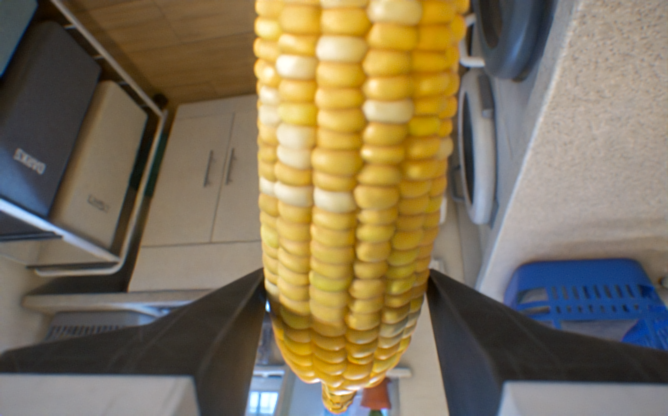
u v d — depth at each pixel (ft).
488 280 2.960
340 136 0.252
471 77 3.558
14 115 3.527
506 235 2.218
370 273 0.298
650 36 1.044
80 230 4.115
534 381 0.213
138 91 4.999
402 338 0.373
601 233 2.150
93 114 4.527
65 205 3.988
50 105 3.888
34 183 3.661
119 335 0.256
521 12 1.825
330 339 0.327
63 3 4.344
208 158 5.139
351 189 0.269
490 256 2.567
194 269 4.445
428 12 0.231
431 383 4.757
